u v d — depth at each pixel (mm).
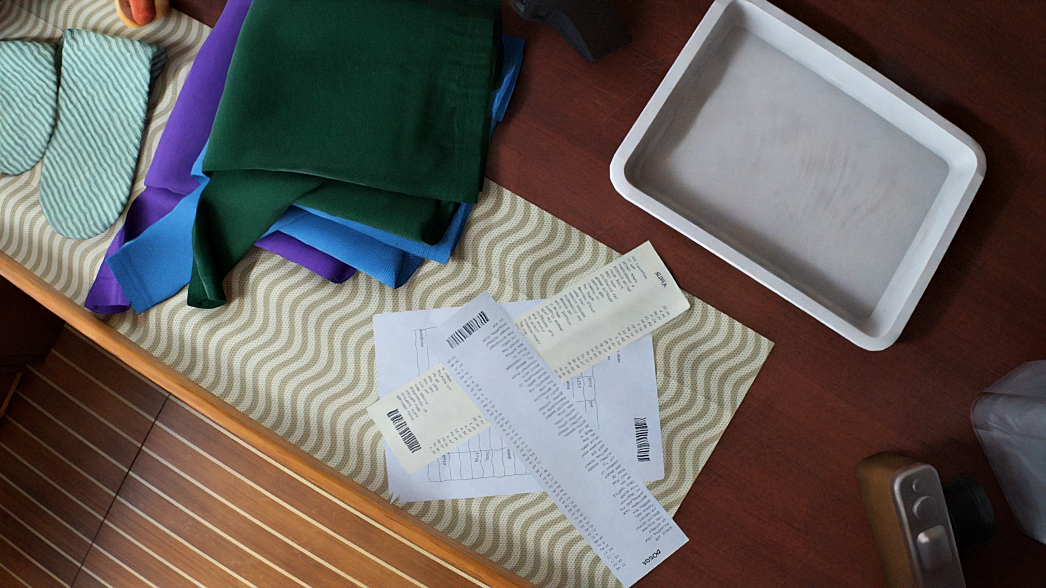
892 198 656
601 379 652
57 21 671
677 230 636
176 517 1443
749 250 654
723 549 646
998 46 665
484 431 650
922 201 656
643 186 656
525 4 629
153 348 656
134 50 650
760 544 646
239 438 1450
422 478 649
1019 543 644
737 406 650
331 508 1442
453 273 657
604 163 662
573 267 657
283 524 1441
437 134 646
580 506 647
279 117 628
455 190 647
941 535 559
